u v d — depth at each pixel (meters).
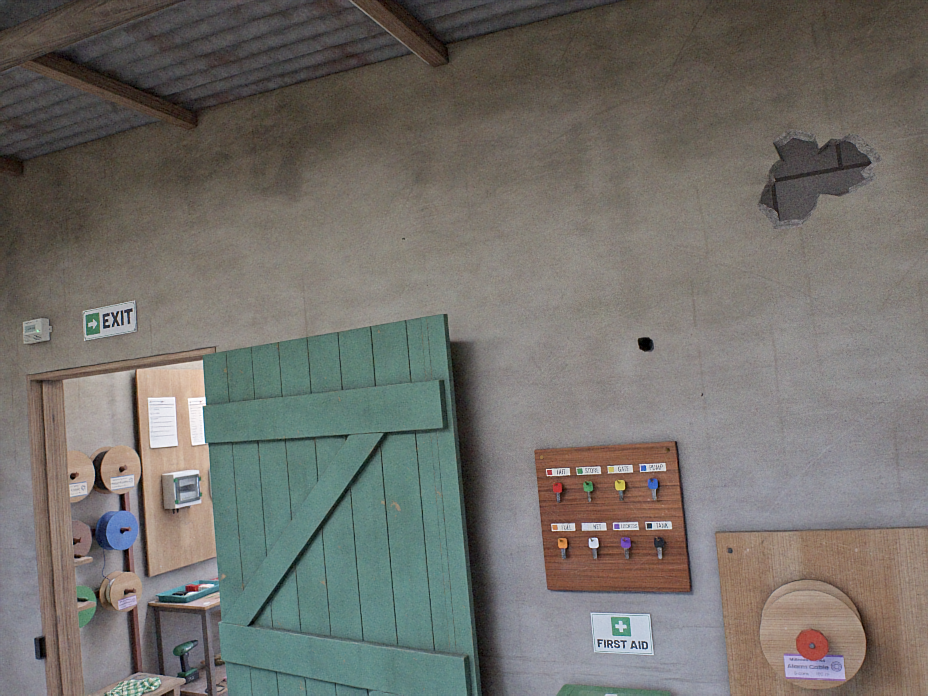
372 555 1.927
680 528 1.713
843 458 1.589
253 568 2.178
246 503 2.198
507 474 1.923
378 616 1.914
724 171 1.714
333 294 2.173
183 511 4.375
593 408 1.832
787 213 1.668
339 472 1.965
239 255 2.332
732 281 1.700
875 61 1.580
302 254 2.226
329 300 2.178
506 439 1.927
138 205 2.535
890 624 1.515
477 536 1.952
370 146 2.135
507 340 1.935
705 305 1.724
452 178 2.017
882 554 1.527
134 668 3.953
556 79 1.897
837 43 1.615
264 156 2.302
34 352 2.755
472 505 1.962
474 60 1.999
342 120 2.180
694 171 1.743
